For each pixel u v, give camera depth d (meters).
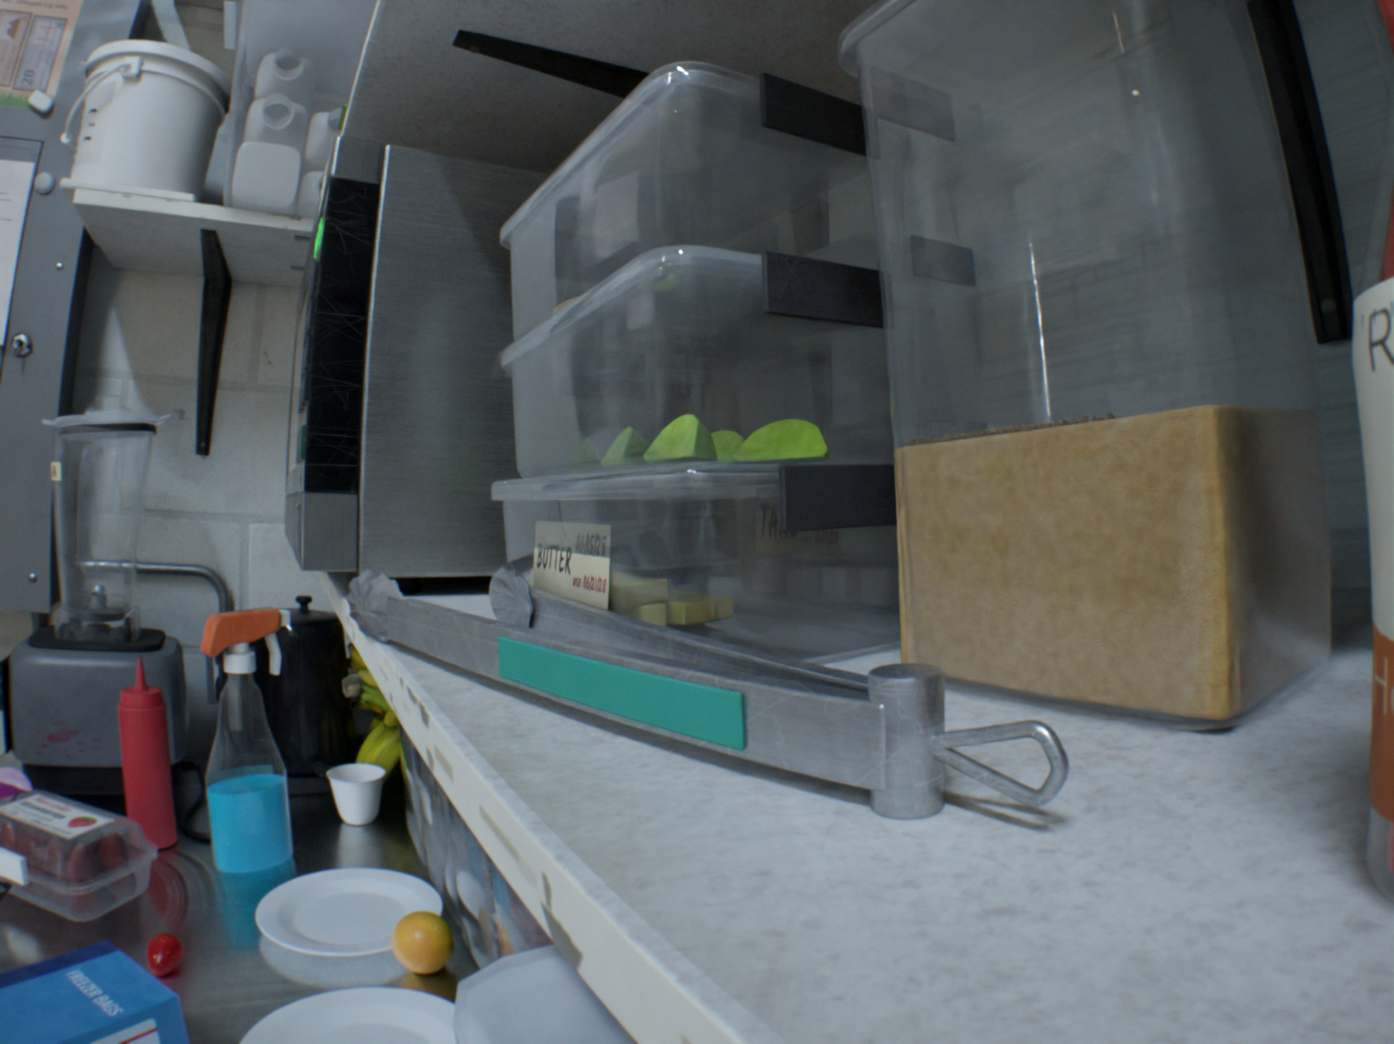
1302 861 0.088
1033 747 0.165
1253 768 0.129
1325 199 0.331
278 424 1.111
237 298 1.106
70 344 0.906
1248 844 0.098
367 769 0.821
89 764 0.670
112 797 0.698
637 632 0.247
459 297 0.522
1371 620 0.232
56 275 0.868
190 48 1.110
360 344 0.479
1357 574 0.303
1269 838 0.098
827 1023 0.071
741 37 0.566
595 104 0.658
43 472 0.819
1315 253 0.329
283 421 1.116
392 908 0.574
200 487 1.026
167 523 0.988
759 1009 0.074
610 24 0.542
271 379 1.117
